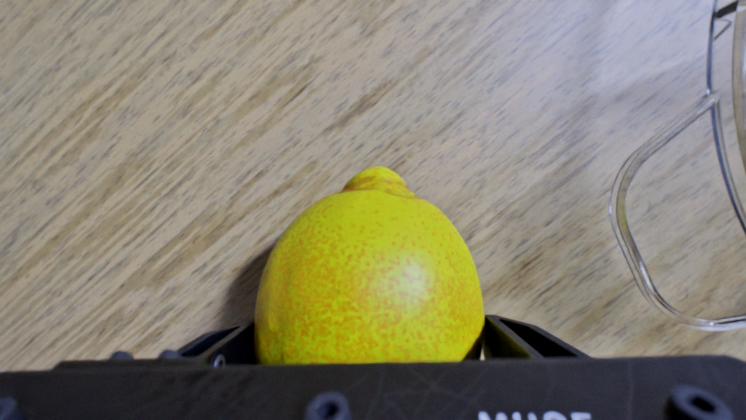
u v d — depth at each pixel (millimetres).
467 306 94
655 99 142
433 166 148
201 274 156
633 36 140
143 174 154
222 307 157
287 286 91
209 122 150
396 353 83
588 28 140
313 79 147
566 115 144
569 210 147
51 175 155
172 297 158
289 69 147
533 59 142
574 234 148
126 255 157
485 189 148
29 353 164
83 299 160
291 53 146
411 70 145
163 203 154
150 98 150
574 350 87
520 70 143
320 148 149
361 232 91
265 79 148
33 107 153
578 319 151
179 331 159
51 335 162
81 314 161
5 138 155
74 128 153
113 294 159
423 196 149
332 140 149
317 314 84
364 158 149
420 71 145
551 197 147
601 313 150
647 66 141
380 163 149
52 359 163
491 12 141
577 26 140
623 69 141
